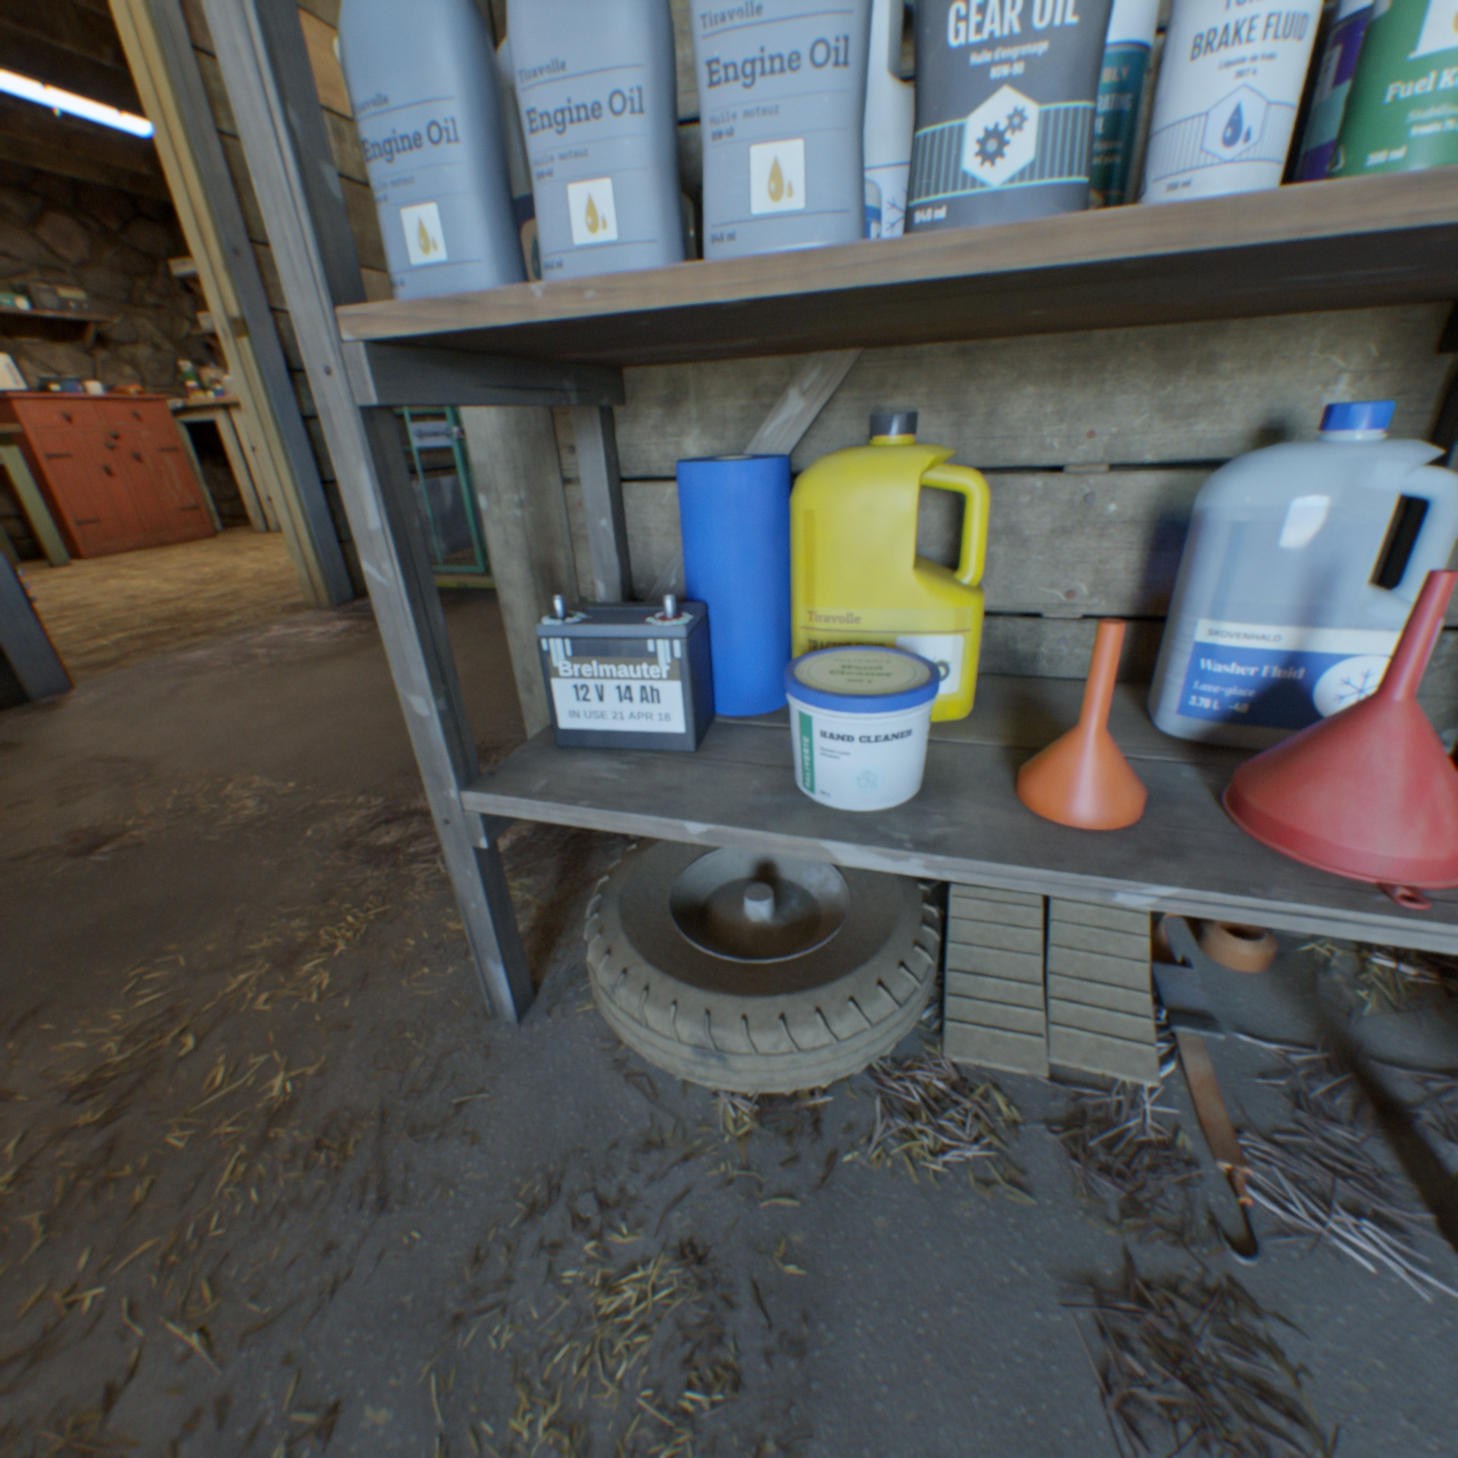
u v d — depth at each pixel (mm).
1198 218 306
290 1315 504
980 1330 475
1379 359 598
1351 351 602
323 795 1238
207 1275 531
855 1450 424
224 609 2688
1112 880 456
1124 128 496
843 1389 450
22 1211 582
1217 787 556
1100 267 339
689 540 680
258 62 399
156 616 2631
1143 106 578
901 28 556
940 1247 524
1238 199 299
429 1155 610
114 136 3517
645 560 897
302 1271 530
